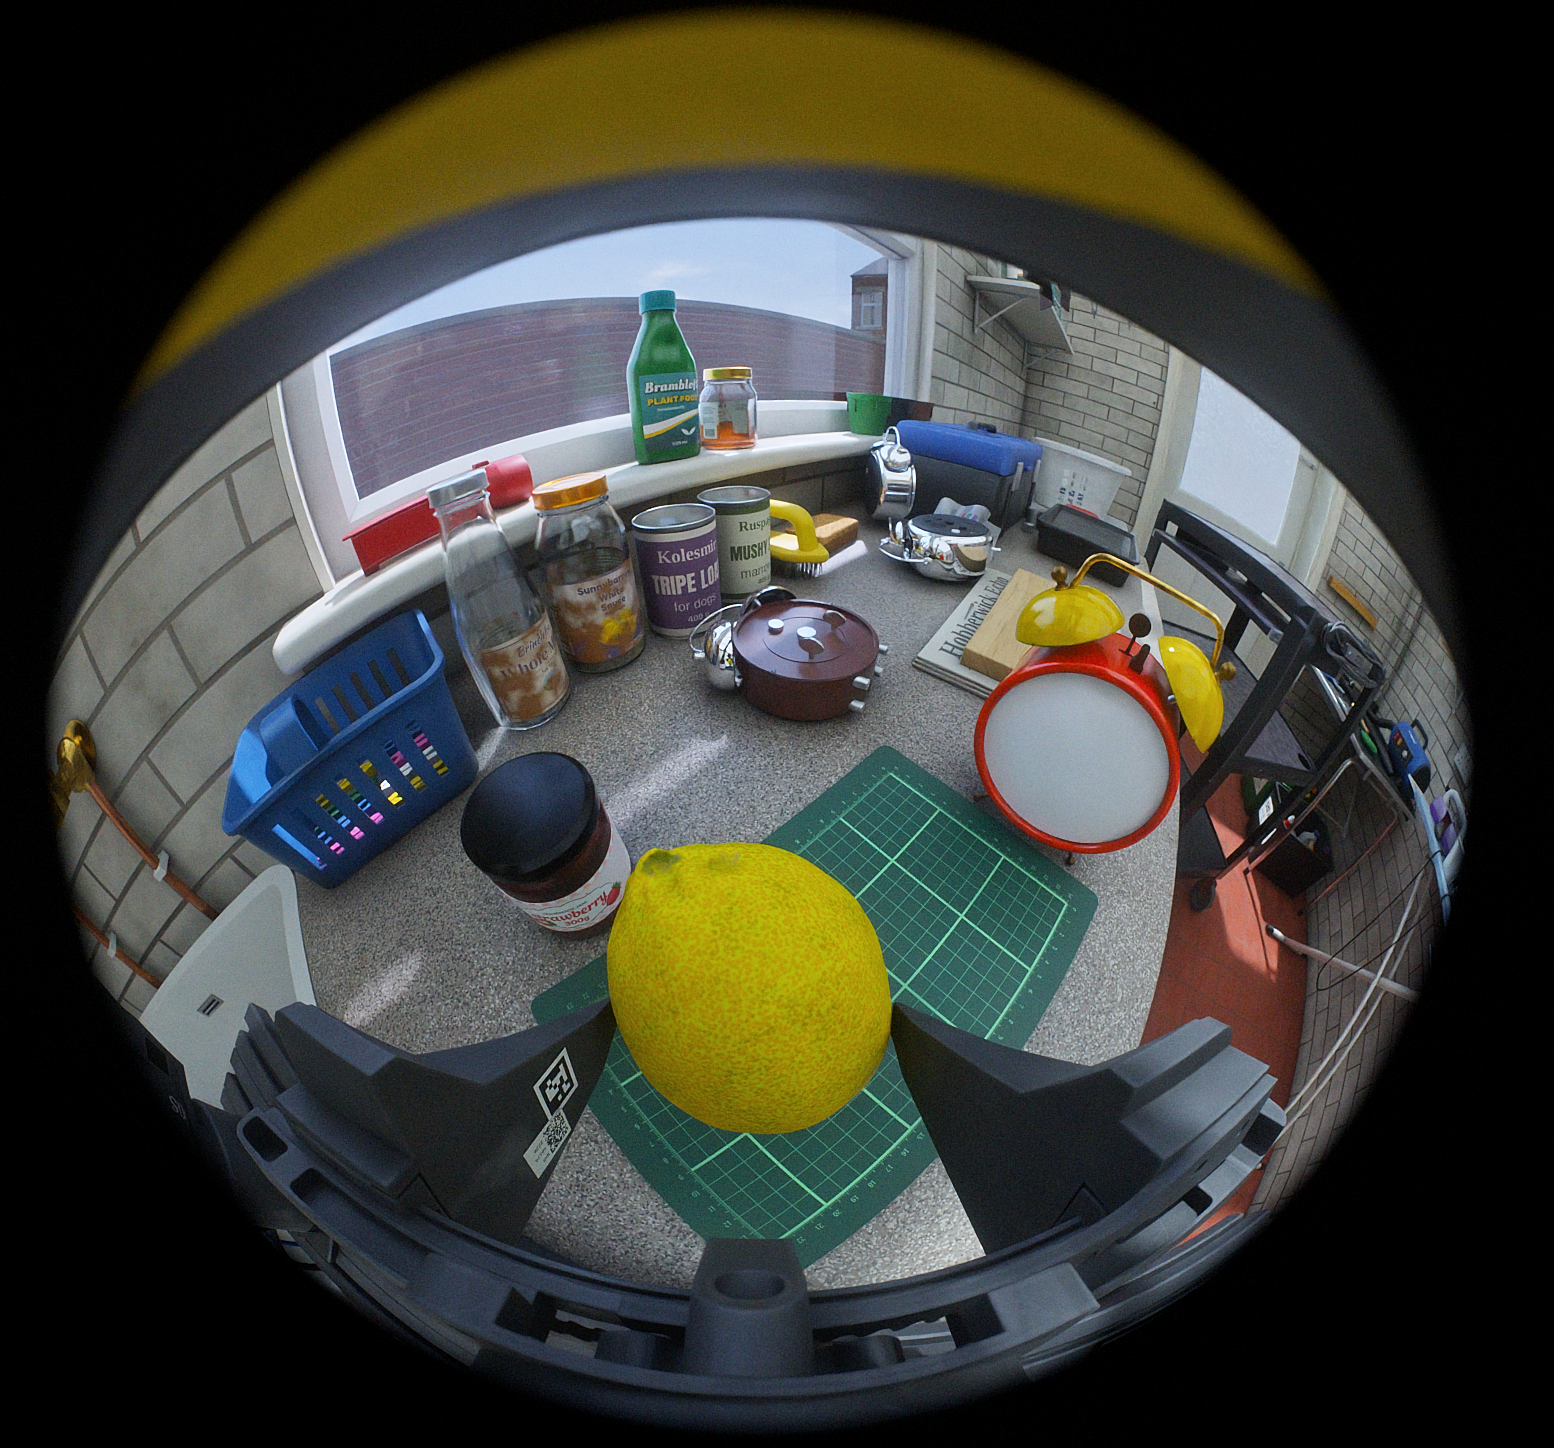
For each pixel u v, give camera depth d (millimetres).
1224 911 840
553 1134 55
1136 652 158
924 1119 67
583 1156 110
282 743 118
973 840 228
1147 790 149
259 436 114
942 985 169
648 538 325
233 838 193
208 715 155
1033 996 157
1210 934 801
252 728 174
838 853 227
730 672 301
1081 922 181
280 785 133
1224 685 740
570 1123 62
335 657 229
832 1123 126
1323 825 685
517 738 300
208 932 131
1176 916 893
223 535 124
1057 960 168
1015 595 409
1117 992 148
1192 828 929
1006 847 223
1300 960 527
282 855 144
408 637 276
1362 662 235
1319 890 613
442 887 205
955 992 166
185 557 94
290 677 227
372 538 223
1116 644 163
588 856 162
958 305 692
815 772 274
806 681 278
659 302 289
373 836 205
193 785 145
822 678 278
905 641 388
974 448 527
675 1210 94
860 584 478
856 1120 126
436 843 227
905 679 345
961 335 773
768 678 286
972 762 276
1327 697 603
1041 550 610
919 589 472
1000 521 609
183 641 115
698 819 249
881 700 325
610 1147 116
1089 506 1060
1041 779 196
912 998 166
